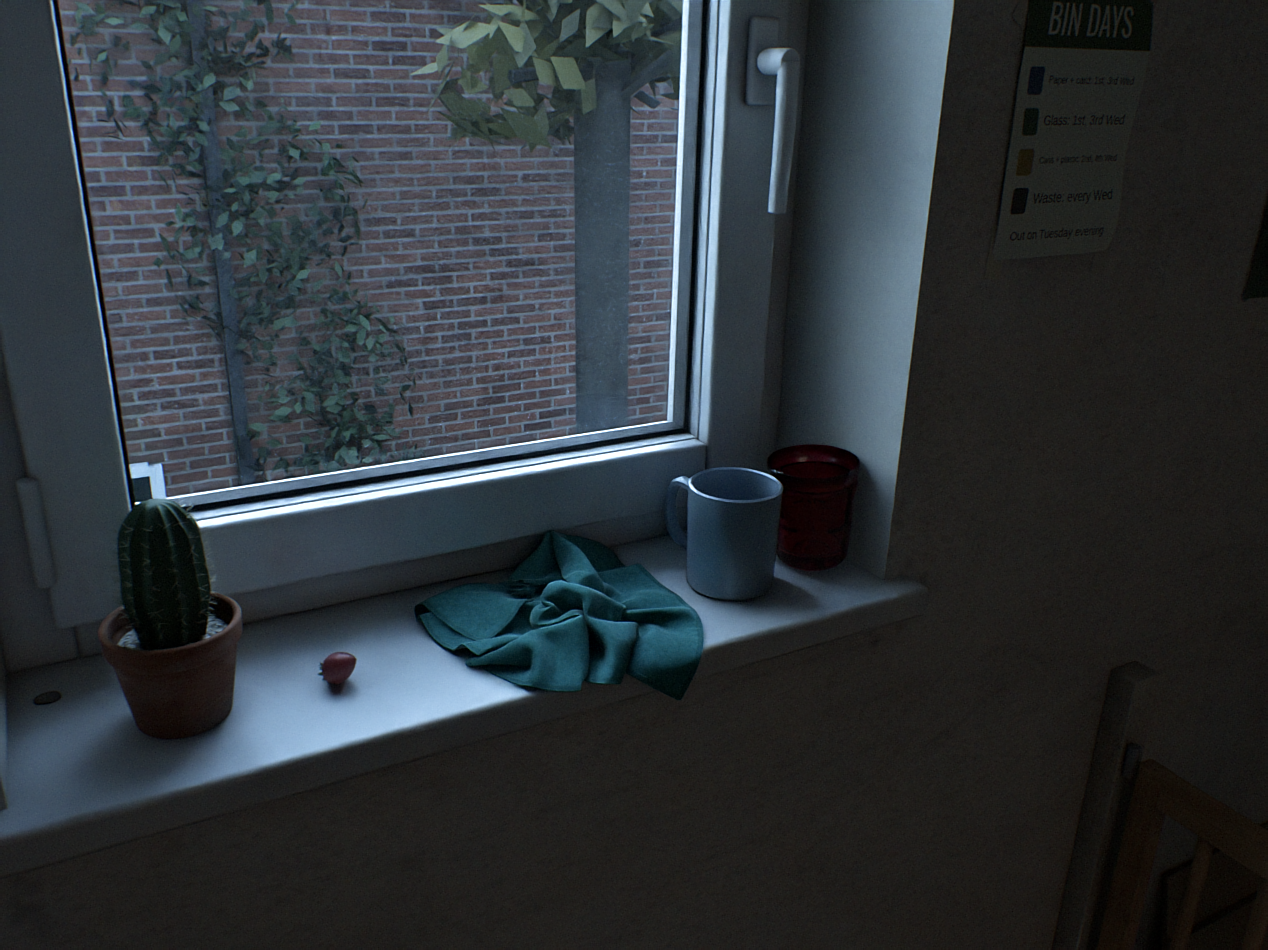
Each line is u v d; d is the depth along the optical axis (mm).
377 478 898
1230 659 1325
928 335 897
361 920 810
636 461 976
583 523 971
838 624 915
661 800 923
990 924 1254
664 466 994
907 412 914
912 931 1179
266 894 762
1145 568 1168
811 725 986
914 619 1008
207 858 730
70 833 645
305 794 750
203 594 716
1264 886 1089
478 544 925
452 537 910
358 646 841
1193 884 1164
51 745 713
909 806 1101
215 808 687
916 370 903
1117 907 1254
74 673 796
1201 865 1152
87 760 699
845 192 935
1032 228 909
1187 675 1287
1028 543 1054
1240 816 1114
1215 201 1022
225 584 827
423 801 801
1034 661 1124
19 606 780
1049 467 1031
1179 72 940
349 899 798
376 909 813
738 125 914
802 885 1057
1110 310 999
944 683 1062
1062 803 1244
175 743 718
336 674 776
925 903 1174
